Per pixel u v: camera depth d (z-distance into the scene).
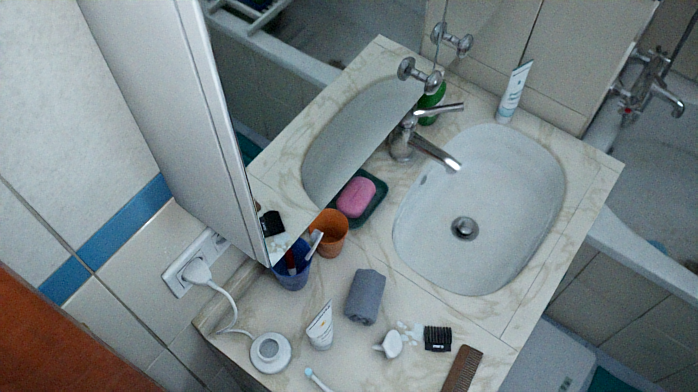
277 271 0.992
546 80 1.136
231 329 0.960
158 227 0.689
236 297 0.977
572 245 1.058
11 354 0.360
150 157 0.604
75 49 0.447
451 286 1.154
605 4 0.937
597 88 1.072
